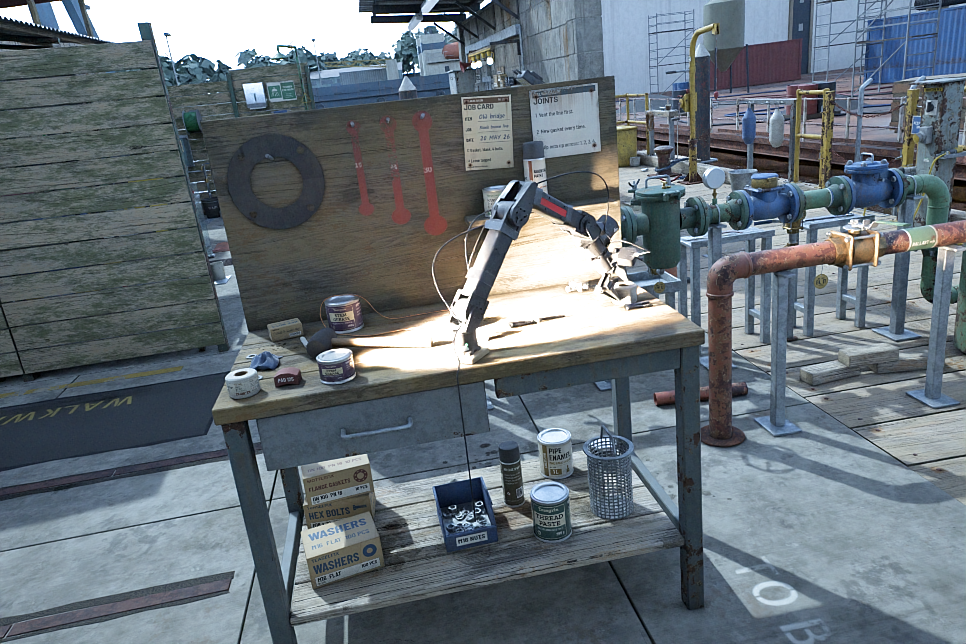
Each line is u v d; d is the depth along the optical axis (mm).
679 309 3922
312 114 2034
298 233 2124
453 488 2207
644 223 3338
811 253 2754
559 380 1779
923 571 2124
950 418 2937
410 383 1699
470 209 2190
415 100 2070
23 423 3921
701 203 3351
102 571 2554
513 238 1767
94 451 3488
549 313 2042
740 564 2224
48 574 2576
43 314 4440
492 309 2136
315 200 2097
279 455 1705
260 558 1778
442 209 2175
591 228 1912
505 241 1757
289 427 1689
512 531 2098
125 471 3248
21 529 2886
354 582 1958
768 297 3792
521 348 1800
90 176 4257
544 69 6352
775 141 7524
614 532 2044
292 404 1665
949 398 3068
